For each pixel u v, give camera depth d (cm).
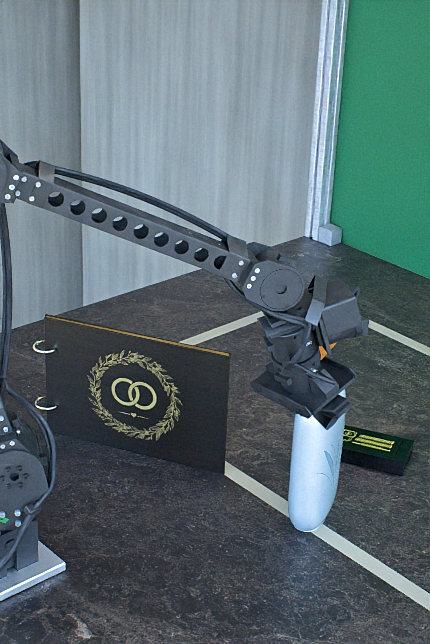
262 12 272.4
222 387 170.0
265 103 279.8
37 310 366.4
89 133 336.3
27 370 203.2
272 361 151.3
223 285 238.8
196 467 177.6
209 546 160.2
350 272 247.4
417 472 178.9
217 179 300.2
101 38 320.2
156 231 137.4
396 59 237.0
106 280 350.2
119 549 158.9
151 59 306.8
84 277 358.7
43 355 208.4
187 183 309.6
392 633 145.8
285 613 148.4
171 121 307.6
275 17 269.7
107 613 147.0
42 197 132.2
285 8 266.7
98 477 174.3
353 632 145.6
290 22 266.7
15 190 131.2
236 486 173.6
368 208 253.6
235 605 149.4
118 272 344.4
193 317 224.8
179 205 314.6
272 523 165.6
